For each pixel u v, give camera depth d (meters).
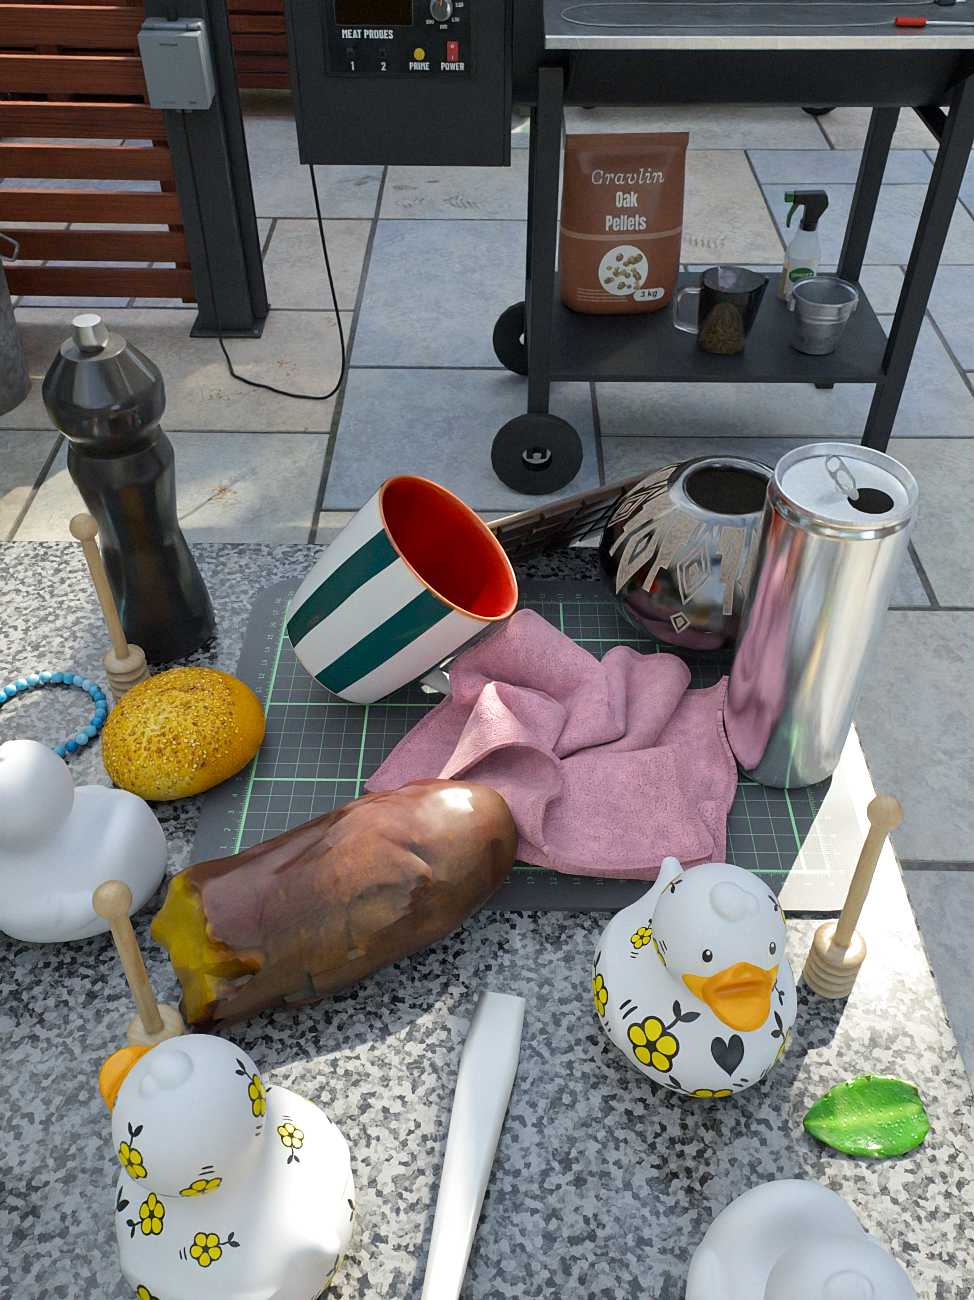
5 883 0.465
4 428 2.494
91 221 2.681
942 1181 0.415
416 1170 0.416
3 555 0.677
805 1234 0.360
